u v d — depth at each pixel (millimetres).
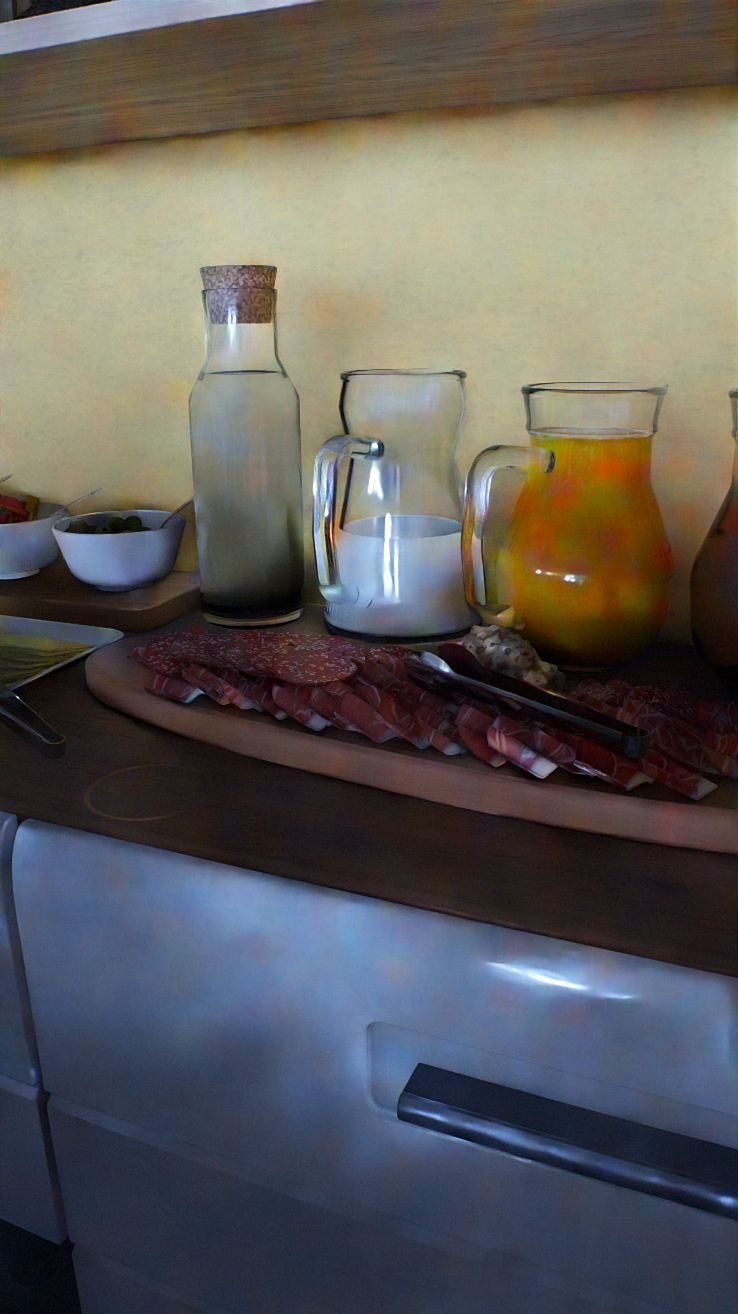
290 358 878
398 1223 459
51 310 965
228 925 443
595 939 393
